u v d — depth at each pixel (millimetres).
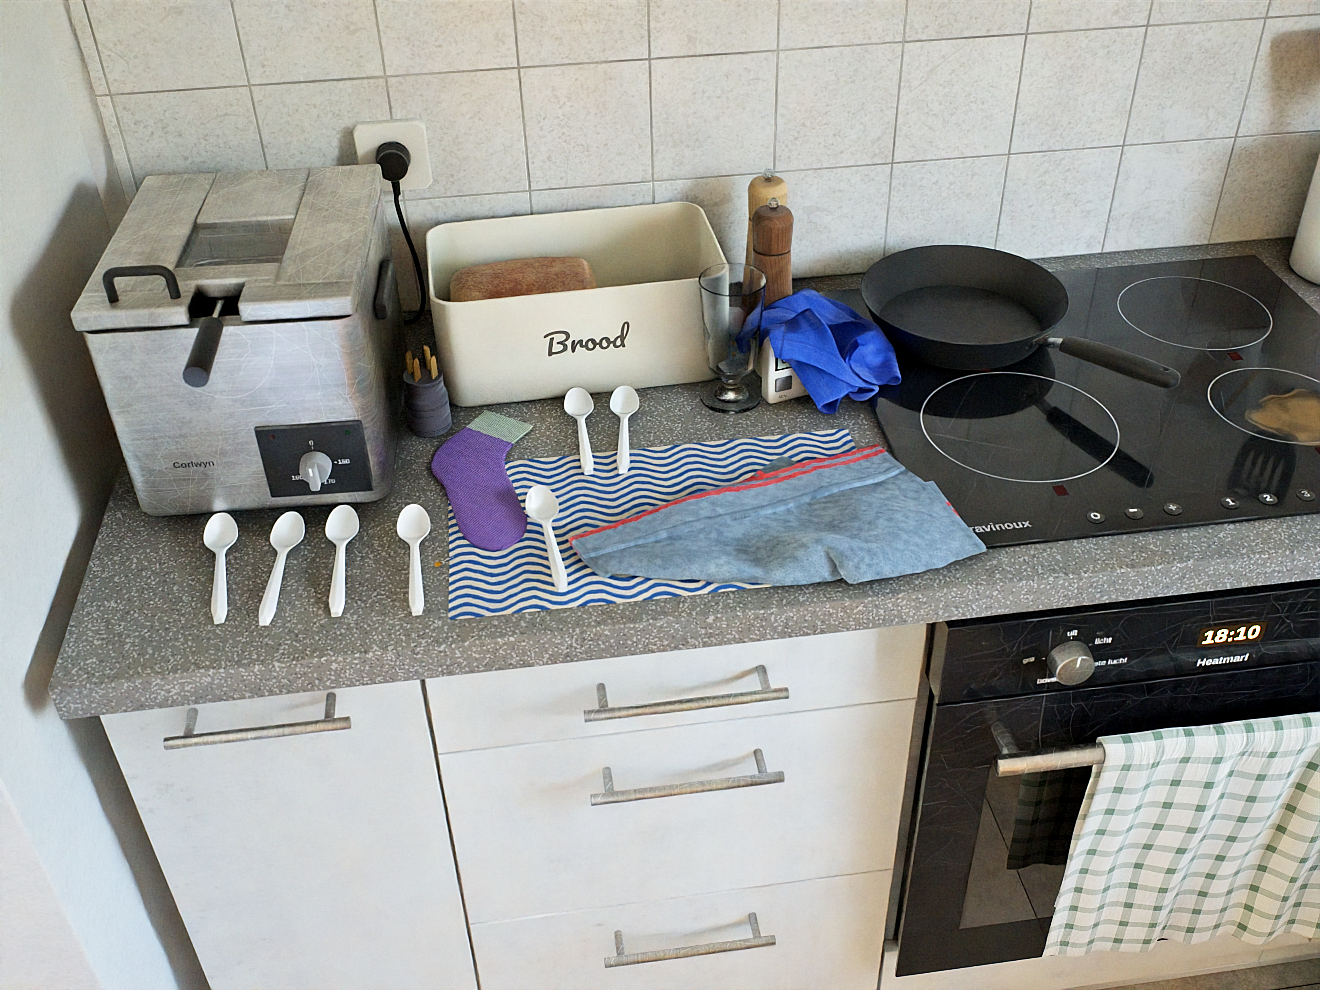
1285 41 1603
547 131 1541
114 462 1474
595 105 1530
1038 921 1574
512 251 1586
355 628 1195
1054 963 1714
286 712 1253
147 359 1201
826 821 1469
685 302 1444
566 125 1540
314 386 1234
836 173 1625
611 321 1442
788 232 1491
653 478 1367
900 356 1540
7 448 1177
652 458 1395
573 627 1191
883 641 1308
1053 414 1438
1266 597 1286
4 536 1151
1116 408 1445
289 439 1262
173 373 1212
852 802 1455
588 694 1295
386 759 1310
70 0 1383
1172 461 1366
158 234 1290
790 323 1446
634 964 1583
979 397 1468
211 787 1300
